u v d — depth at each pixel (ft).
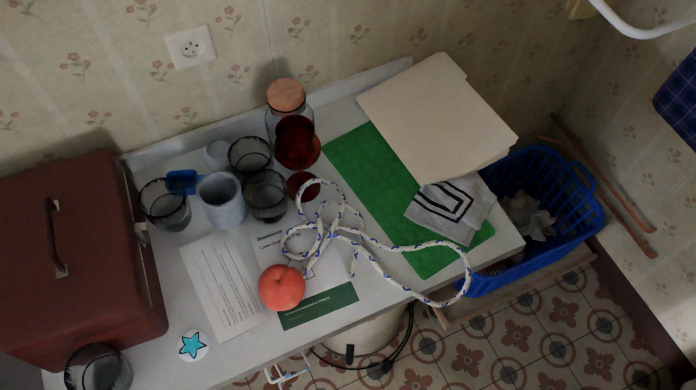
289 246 3.359
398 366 5.842
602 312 6.170
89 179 2.994
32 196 2.936
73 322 2.596
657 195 5.047
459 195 3.468
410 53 3.961
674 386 5.776
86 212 2.892
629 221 5.540
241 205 3.263
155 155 3.581
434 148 3.675
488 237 3.408
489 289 5.756
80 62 2.815
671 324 5.533
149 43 2.904
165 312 3.110
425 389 5.727
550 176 6.552
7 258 2.755
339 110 3.906
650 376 5.824
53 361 2.804
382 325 4.870
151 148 3.523
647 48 4.531
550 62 4.975
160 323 2.960
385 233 3.422
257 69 3.415
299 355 5.886
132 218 3.069
